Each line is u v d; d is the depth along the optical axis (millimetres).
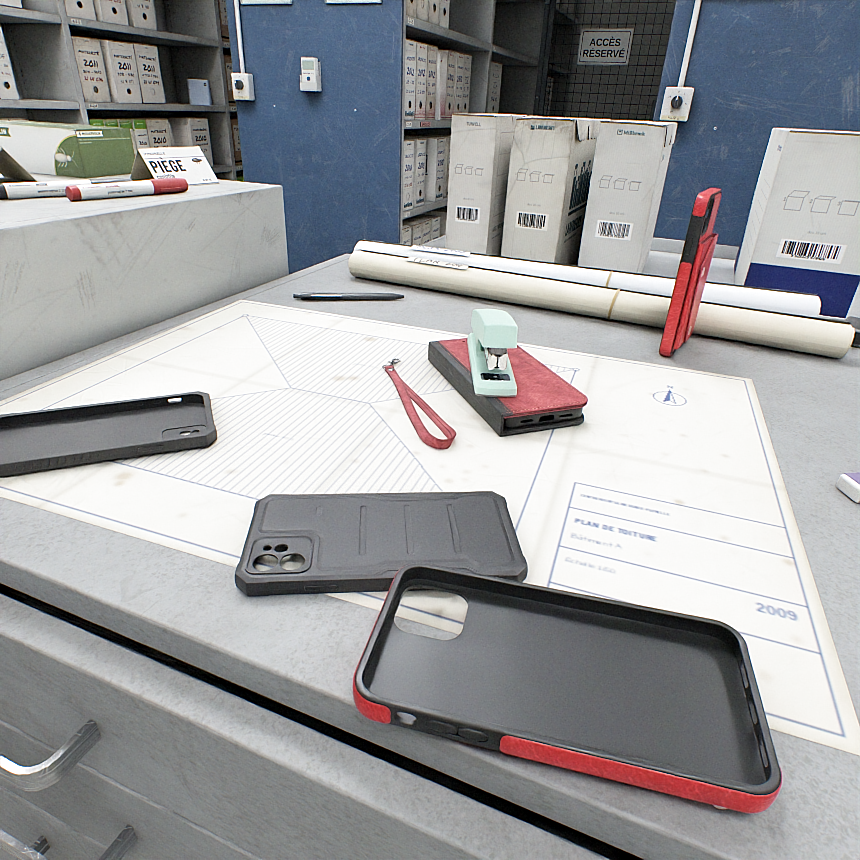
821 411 533
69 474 397
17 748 379
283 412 488
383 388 537
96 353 581
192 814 316
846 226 852
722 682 258
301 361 584
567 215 1033
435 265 808
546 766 234
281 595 308
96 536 343
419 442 454
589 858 228
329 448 440
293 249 2592
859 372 621
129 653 302
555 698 248
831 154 824
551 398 484
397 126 2196
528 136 965
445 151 2688
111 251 599
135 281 634
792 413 527
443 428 470
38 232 528
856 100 1679
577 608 290
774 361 639
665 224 1997
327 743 264
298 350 610
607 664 264
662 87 1838
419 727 233
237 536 348
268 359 585
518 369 535
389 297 774
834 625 306
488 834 234
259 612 297
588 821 228
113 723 305
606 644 273
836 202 845
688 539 363
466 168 1017
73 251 562
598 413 510
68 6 2585
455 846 231
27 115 2874
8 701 349
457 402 518
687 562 344
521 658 265
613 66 4429
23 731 361
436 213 2884
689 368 611
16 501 369
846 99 1686
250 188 785
